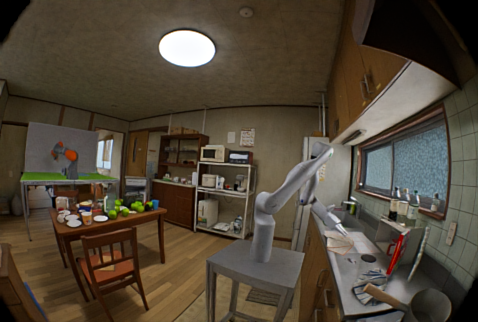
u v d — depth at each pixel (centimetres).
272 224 69.5
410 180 66.0
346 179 179.9
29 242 78.3
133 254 87.9
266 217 73.1
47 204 214.6
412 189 62.7
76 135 244.2
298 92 214.5
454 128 19.6
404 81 33.9
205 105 305.3
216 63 164.2
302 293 109.5
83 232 83.0
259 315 102.2
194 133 312.5
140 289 89.0
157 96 259.4
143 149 389.8
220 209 313.2
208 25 102.1
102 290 62.6
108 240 70.8
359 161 159.9
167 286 128.7
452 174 23.2
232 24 100.7
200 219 275.7
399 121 69.0
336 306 38.0
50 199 249.7
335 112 147.2
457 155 19.4
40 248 86.8
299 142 263.3
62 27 44.0
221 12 86.7
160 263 167.3
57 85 136.8
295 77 175.6
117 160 446.9
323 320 42.7
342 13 61.6
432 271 21.4
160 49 124.0
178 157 317.5
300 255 75.3
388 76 39.8
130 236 85.1
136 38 105.7
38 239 98.0
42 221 143.1
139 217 134.2
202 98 272.8
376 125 89.9
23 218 108.8
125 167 427.6
